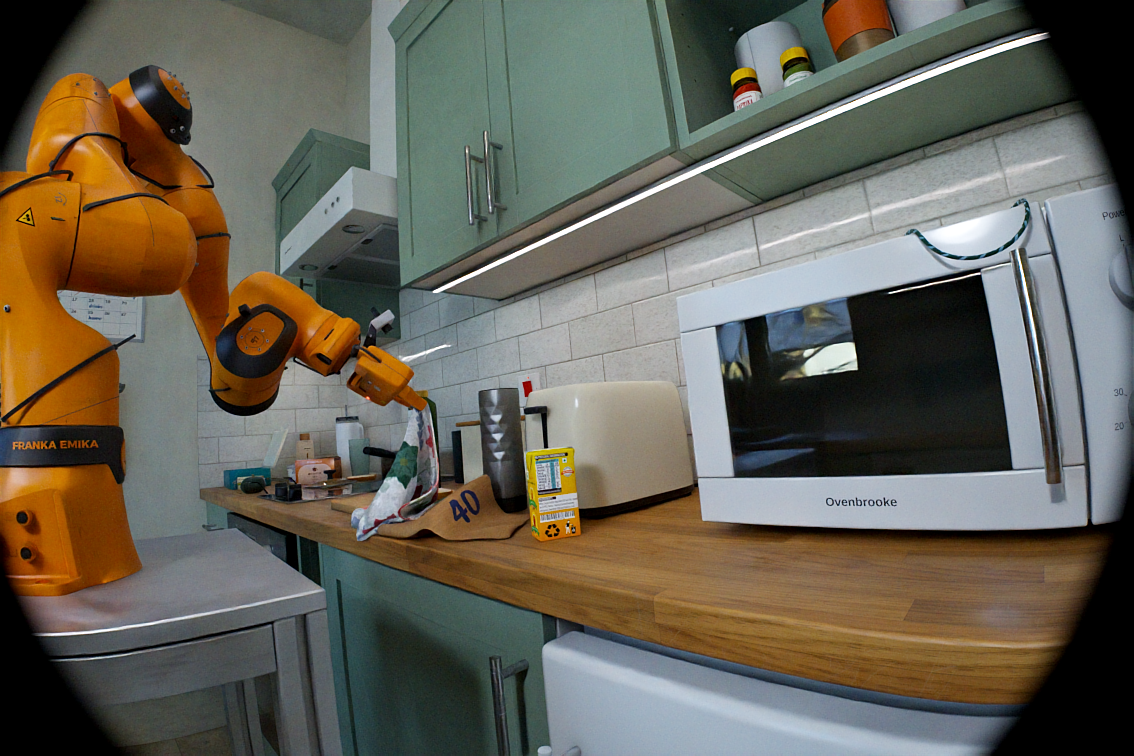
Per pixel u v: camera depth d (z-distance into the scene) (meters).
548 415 0.750
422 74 1.259
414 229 1.251
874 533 0.468
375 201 1.266
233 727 0.605
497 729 0.465
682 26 0.774
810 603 0.322
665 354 1.078
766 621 0.312
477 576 0.531
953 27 0.474
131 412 1.682
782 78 0.771
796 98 0.611
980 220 0.377
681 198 0.895
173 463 1.753
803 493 0.478
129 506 1.629
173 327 1.820
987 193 0.676
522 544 0.586
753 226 0.946
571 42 0.876
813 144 0.729
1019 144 0.641
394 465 0.743
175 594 0.364
